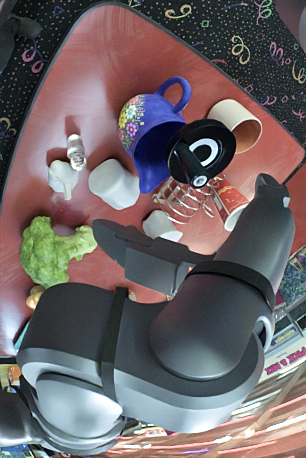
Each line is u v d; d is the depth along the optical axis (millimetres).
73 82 314
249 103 518
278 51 1293
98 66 317
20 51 674
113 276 761
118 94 370
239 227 151
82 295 90
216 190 648
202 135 318
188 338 82
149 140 432
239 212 678
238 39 1135
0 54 277
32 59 734
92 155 429
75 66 298
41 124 332
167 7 858
